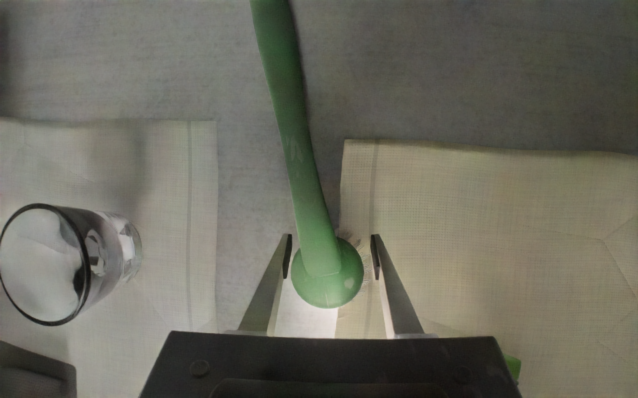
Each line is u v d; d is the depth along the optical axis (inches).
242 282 9.42
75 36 9.84
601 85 7.96
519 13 8.16
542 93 8.19
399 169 8.73
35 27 10.04
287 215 9.18
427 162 8.63
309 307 9.21
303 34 8.93
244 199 9.32
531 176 8.30
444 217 8.65
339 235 9.00
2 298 10.63
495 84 8.35
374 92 8.76
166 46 9.44
